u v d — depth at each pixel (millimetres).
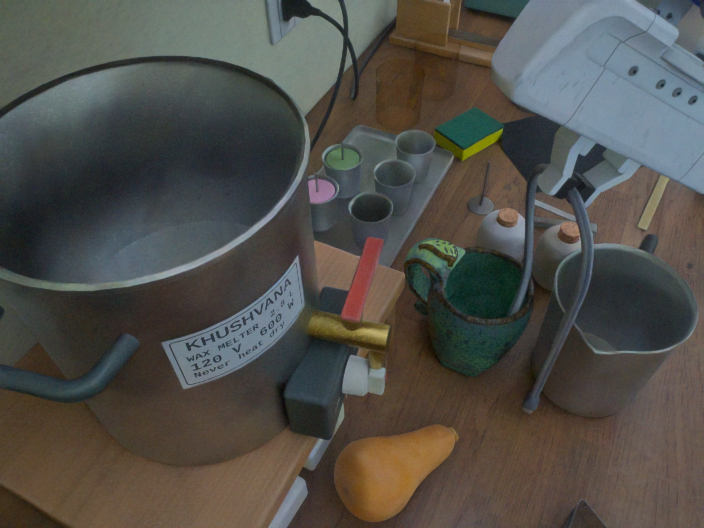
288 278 311
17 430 411
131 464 394
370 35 1008
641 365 482
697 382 590
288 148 344
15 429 411
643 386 587
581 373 506
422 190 772
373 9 984
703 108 372
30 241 352
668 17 372
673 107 365
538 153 820
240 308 289
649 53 333
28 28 441
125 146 386
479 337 531
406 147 780
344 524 506
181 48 598
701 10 324
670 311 525
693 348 615
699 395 580
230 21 654
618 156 399
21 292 257
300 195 298
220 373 314
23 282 243
